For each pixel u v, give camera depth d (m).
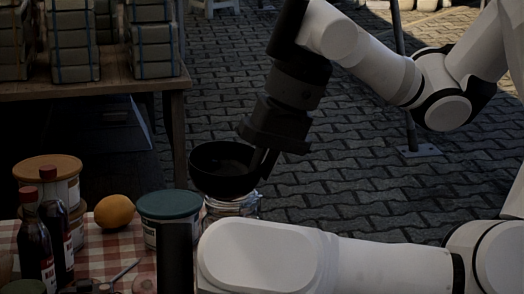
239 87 5.652
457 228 0.876
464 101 1.360
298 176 4.166
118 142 3.988
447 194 3.930
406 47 6.610
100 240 1.840
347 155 4.424
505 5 1.076
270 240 0.761
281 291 0.755
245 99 5.395
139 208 1.771
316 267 0.761
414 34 7.026
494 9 1.317
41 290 1.364
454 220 3.667
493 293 0.768
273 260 0.758
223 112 5.144
